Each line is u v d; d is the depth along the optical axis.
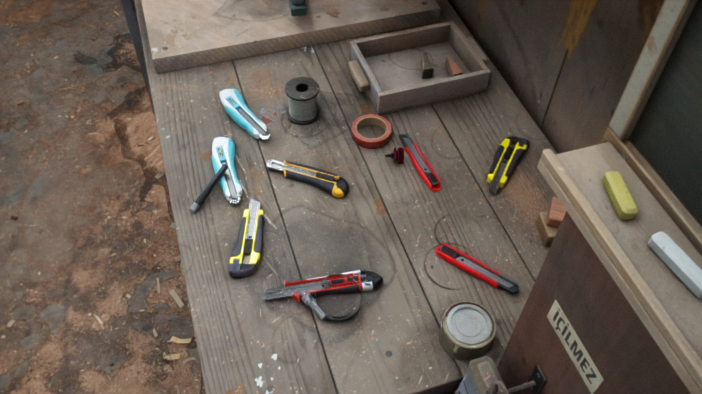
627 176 0.526
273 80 1.397
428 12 1.512
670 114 0.489
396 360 0.983
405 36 1.430
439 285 1.070
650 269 0.467
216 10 1.492
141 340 1.887
